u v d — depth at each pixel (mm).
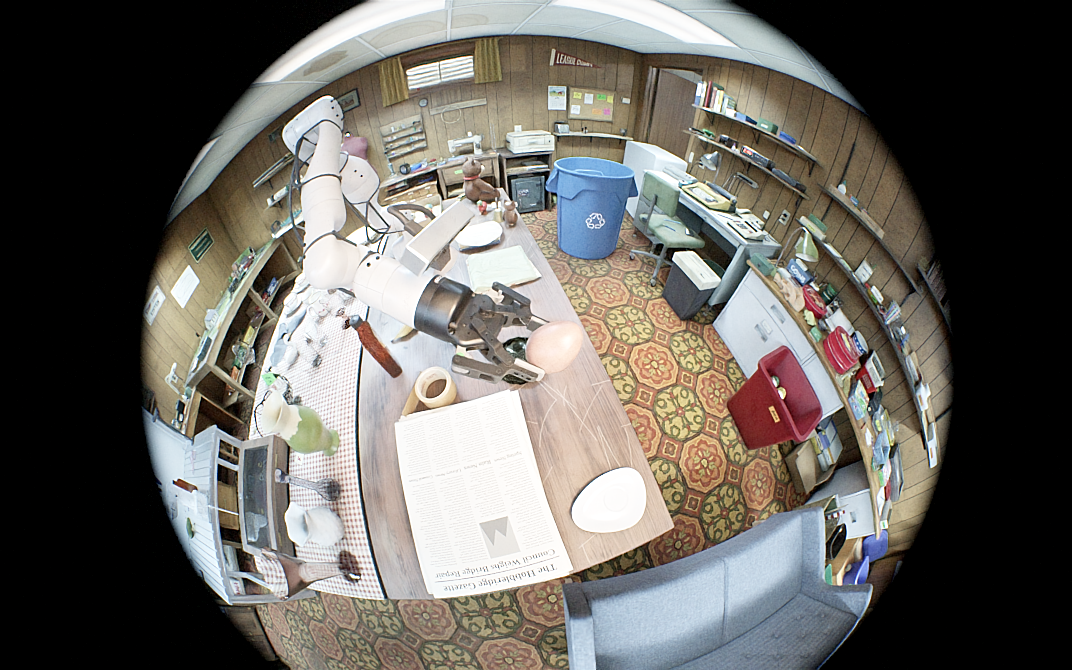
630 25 501
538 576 373
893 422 427
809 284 1007
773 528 619
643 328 1657
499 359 285
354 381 614
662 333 1639
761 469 1116
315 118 127
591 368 641
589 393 605
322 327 732
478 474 481
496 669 581
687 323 1694
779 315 1087
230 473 847
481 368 267
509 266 829
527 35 874
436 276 268
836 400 727
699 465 1175
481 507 446
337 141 185
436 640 654
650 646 426
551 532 423
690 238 1522
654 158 1710
